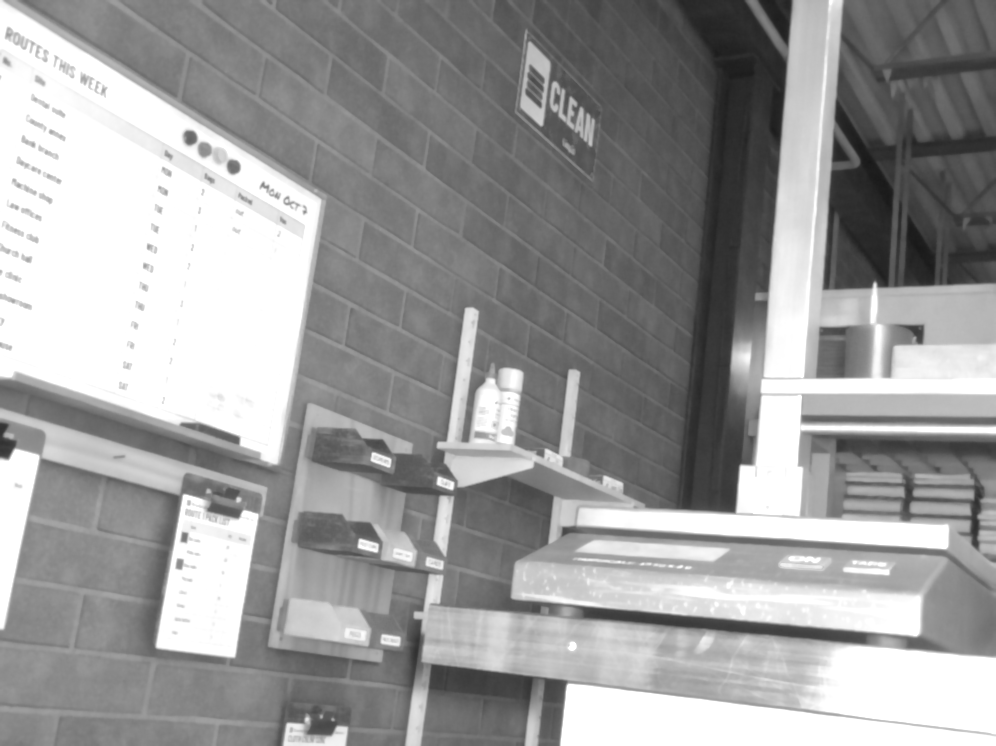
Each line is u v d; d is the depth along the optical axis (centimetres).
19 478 210.8
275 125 271.9
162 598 238.2
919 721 79.3
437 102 325.9
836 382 148.8
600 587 95.4
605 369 409.1
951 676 79.1
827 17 161.6
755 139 487.0
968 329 473.6
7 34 211.5
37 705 217.7
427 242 321.3
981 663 78.5
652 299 440.8
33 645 217.4
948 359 145.9
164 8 244.4
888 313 489.5
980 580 107.8
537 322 369.9
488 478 320.8
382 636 275.0
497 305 350.8
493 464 321.2
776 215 157.9
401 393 311.1
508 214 356.2
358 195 296.8
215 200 253.5
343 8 292.5
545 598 97.2
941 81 564.3
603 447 406.6
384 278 305.8
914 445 421.6
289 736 272.2
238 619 255.8
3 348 210.3
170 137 243.1
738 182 490.4
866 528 96.7
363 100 298.9
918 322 483.1
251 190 262.6
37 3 218.8
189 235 247.2
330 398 287.4
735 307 467.4
